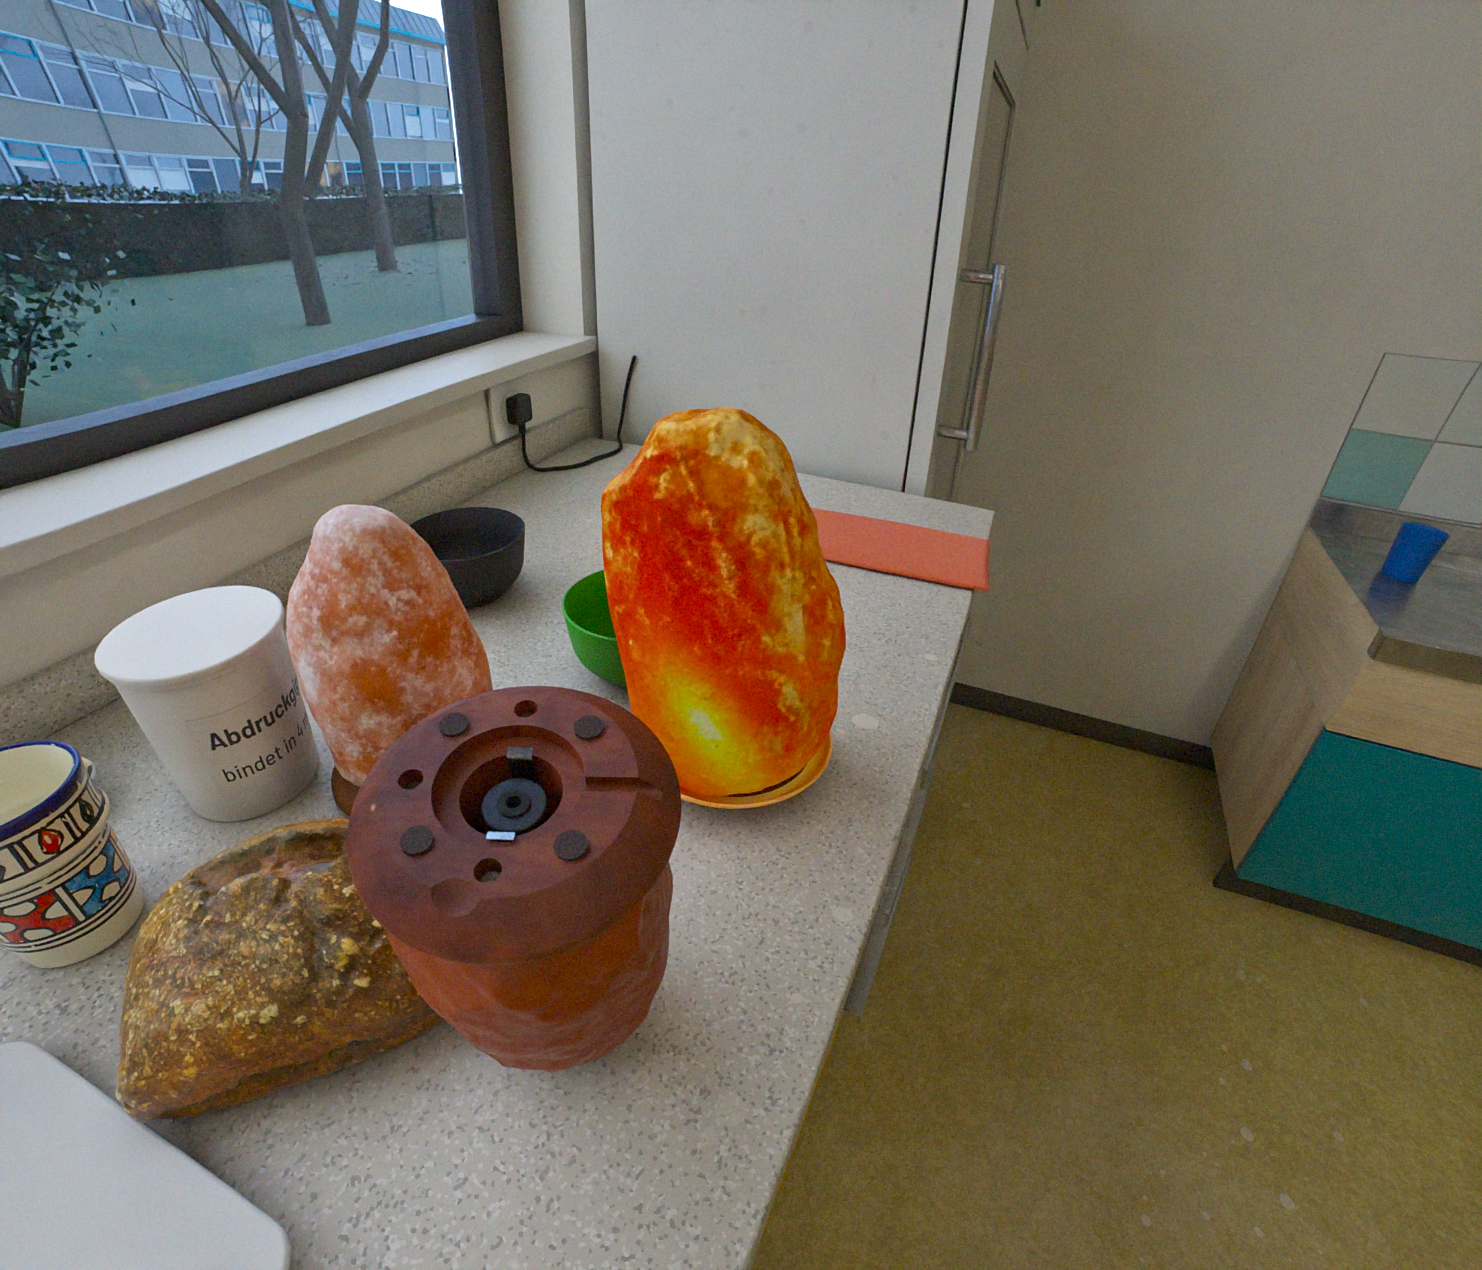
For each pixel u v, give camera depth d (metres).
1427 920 1.270
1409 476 1.330
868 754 0.579
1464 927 1.248
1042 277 1.445
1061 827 1.651
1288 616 1.455
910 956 1.364
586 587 0.663
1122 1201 0.995
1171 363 1.423
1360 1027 1.223
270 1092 0.329
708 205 0.973
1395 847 1.227
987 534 0.942
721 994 0.402
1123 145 1.270
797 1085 0.358
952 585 0.820
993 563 1.805
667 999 0.398
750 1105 0.349
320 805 0.507
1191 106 1.201
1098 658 1.810
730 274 1.011
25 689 0.528
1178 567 1.619
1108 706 1.861
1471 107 1.079
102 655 0.425
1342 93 1.120
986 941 1.392
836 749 0.583
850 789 0.546
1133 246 1.347
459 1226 0.297
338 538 0.409
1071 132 1.293
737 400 1.105
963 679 2.000
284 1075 0.330
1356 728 1.157
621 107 0.946
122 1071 0.300
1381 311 1.232
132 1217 0.281
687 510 0.412
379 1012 0.339
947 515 0.988
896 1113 1.110
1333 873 1.302
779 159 0.907
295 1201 0.301
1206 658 1.691
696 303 1.052
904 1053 1.198
